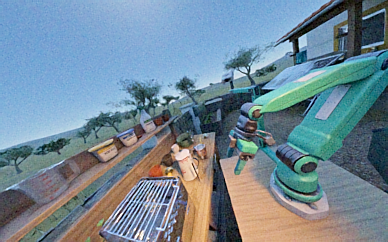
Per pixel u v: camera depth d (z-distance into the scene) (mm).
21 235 206
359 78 192
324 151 243
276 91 256
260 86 3607
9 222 246
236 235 774
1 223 240
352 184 319
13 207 265
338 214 271
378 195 269
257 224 319
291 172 307
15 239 197
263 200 376
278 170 354
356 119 215
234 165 588
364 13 2106
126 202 348
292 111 2392
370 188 291
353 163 931
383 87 188
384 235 204
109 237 276
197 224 363
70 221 475
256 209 358
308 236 257
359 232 227
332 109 239
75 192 309
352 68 187
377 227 220
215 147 1089
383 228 214
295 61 2924
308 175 278
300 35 2515
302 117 2011
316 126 264
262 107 238
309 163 258
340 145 233
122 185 568
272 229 296
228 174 543
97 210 443
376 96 195
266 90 3588
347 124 220
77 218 479
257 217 336
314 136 259
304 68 2171
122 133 595
